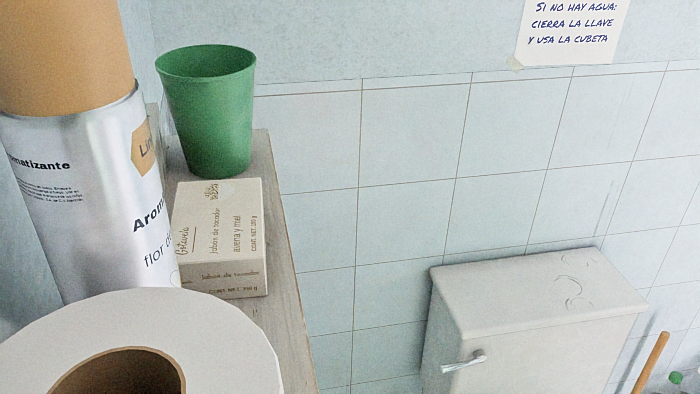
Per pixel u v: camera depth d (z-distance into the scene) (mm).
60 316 196
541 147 1079
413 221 1117
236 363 181
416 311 1274
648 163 1165
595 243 1272
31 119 186
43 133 186
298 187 1012
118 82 196
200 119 415
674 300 1468
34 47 172
